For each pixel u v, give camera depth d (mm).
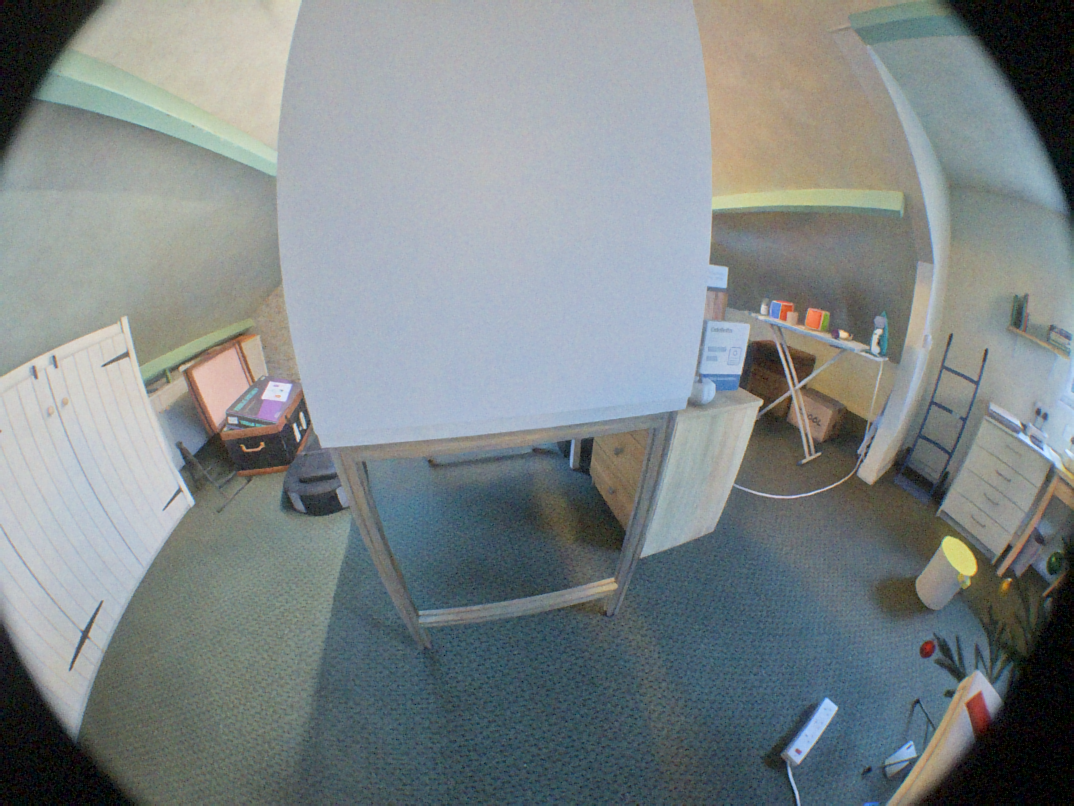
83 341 527
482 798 383
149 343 1180
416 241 401
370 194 361
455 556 1220
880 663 419
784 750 338
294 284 379
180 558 878
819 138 874
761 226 1935
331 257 380
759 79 821
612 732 562
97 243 386
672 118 390
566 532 1352
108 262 494
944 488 996
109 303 624
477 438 553
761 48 648
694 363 577
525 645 861
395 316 433
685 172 432
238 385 1817
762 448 1872
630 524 785
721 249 2718
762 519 1288
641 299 504
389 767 432
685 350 561
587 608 990
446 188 381
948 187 643
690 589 1010
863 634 567
